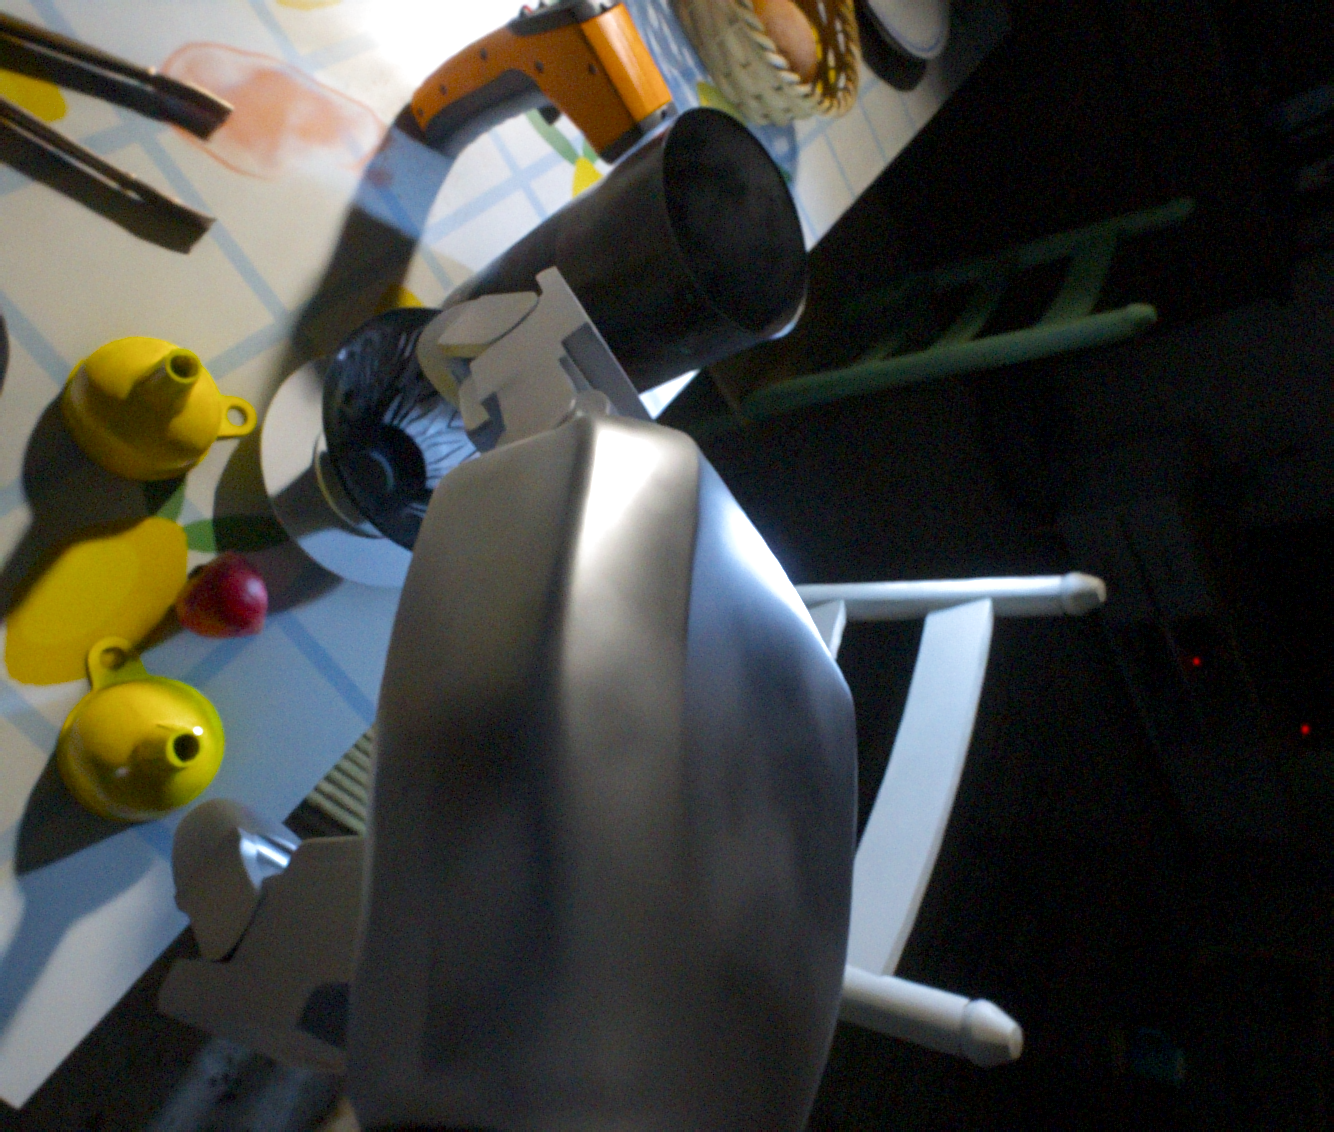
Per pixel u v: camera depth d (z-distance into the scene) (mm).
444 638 92
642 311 375
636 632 90
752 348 1208
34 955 327
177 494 383
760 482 1902
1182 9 1880
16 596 337
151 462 360
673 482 106
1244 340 2640
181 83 395
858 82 752
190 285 399
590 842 78
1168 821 3599
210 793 377
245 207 422
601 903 77
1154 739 3262
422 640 94
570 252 389
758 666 110
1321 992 3244
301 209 442
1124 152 2082
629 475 101
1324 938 3660
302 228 441
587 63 411
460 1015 76
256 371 415
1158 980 2066
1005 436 2721
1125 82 2013
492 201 531
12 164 355
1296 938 3720
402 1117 76
